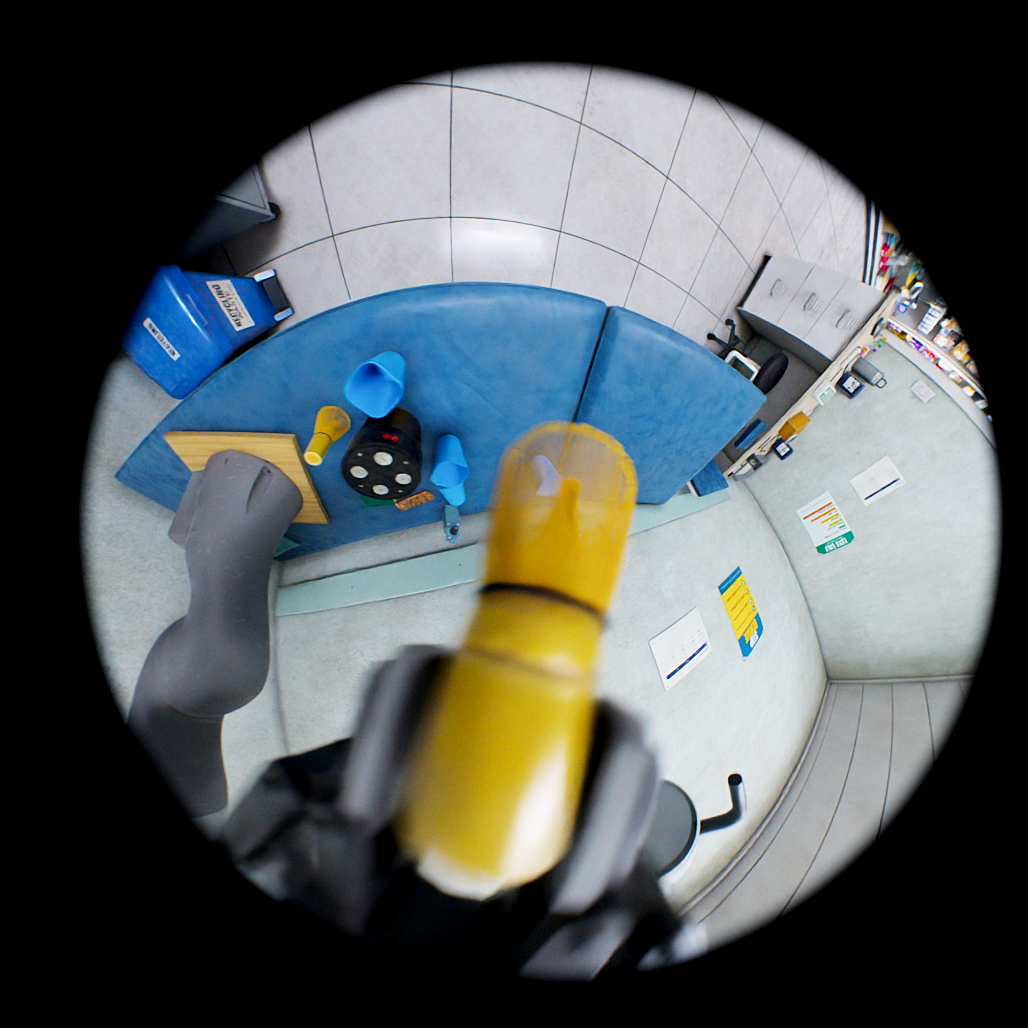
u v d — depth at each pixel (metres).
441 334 0.185
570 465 0.562
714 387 0.298
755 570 0.756
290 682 0.246
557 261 0.382
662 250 0.308
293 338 0.080
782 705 0.359
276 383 0.102
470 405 0.311
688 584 0.662
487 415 0.343
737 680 0.460
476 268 0.354
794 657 0.493
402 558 0.561
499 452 0.442
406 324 0.152
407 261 0.248
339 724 0.249
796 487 0.762
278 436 0.152
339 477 0.301
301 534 0.359
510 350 0.242
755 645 0.540
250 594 0.109
